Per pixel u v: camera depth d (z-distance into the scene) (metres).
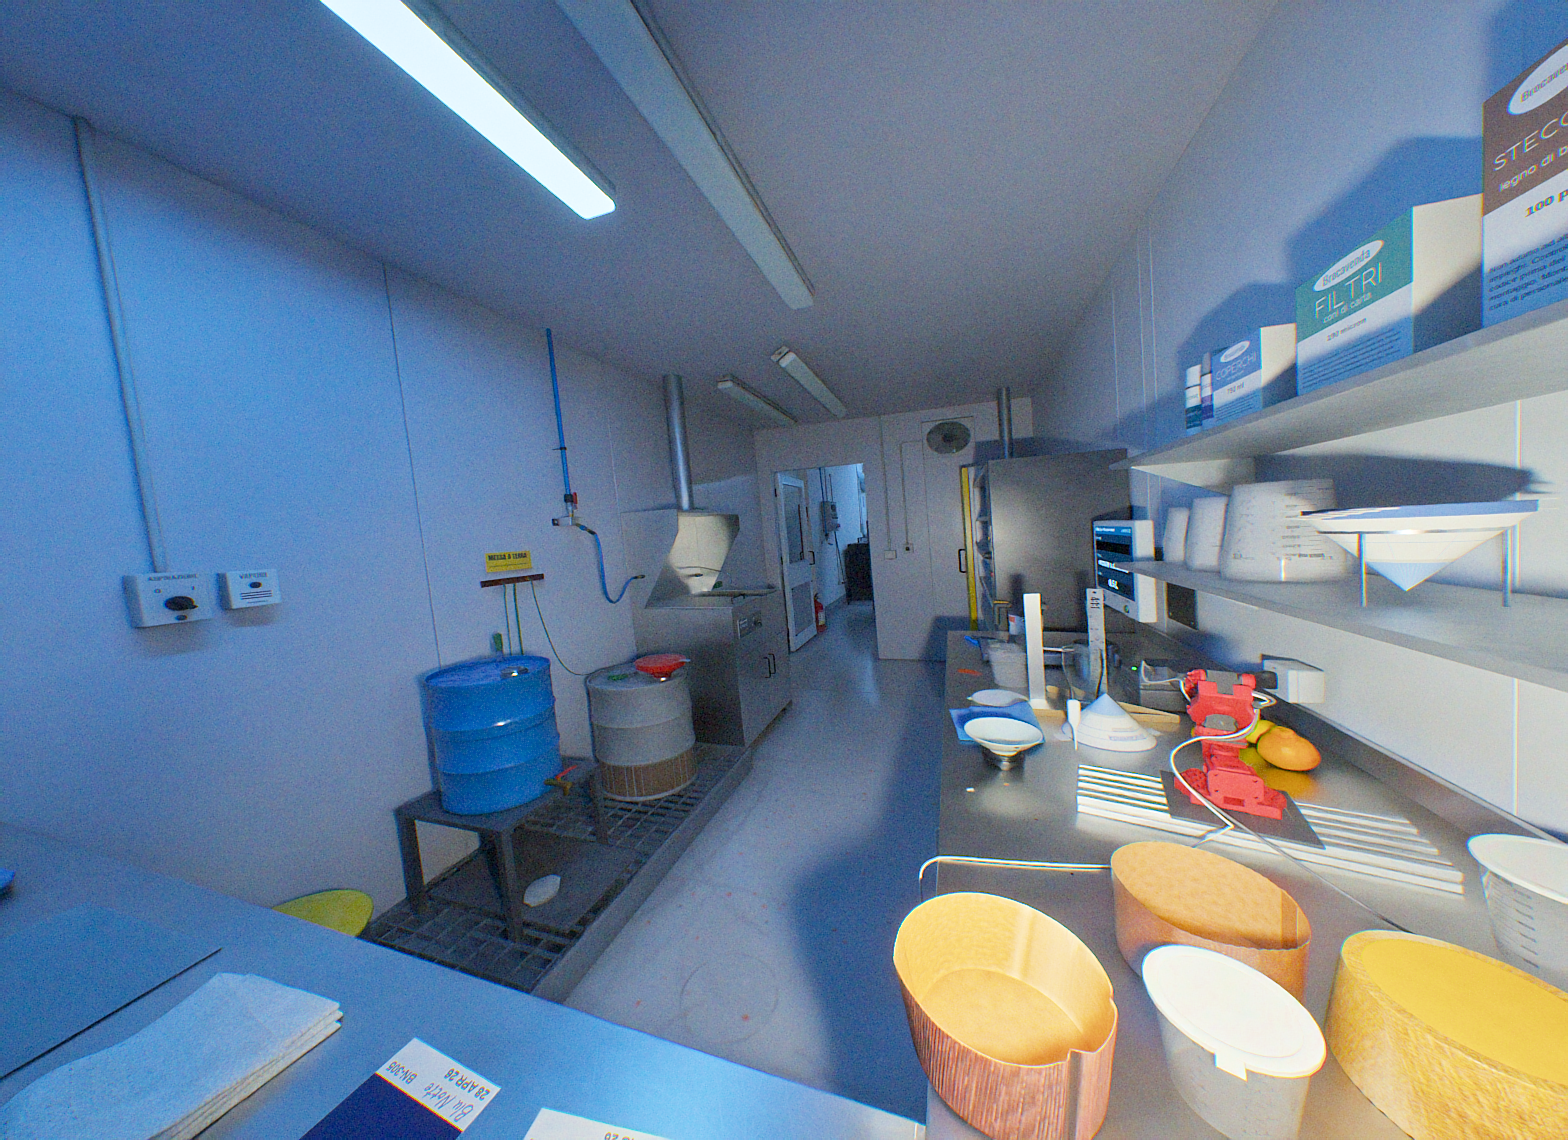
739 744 2.400
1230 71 1.009
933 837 1.753
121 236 1.027
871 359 2.632
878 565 4.097
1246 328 1.028
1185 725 0.964
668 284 1.741
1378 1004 0.342
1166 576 0.858
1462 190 0.593
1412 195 0.655
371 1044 0.422
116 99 0.944
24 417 0.905
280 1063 0.406
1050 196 1.372
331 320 1.373
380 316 1.495
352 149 1.089
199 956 0.522
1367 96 0.711
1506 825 0.568
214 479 1.134
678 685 1.990
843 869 1.612
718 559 3.160
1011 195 1.359
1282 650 0.983
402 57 0.823
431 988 0.472
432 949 1.371
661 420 2.938
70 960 0.526
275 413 1.245
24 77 0.892
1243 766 0.641
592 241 1.469
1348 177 0.753
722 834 1.835
